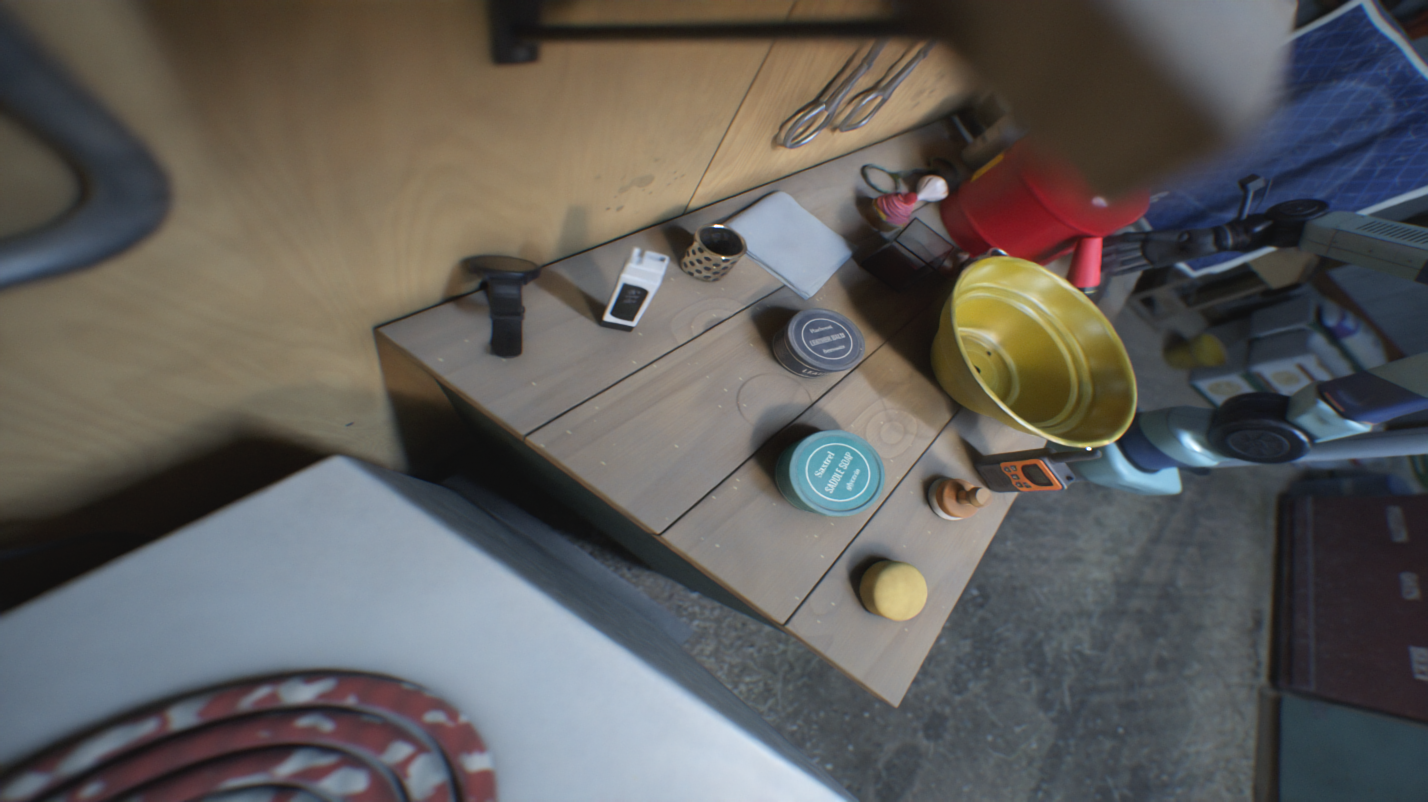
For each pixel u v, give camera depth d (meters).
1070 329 0.685
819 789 0.356
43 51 0.126
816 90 0.481
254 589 0.266
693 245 0.483
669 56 0.302
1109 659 1.716
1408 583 2.080
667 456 0.436
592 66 0.270
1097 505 2.033
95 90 0.152
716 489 0.445
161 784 0.222
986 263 0.581
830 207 0.684
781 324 0.558
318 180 0.229
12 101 0.131
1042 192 0.668
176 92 0.165
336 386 0.426
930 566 0.521
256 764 0.235
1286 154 1.006
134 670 0.238
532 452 0.584
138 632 0.243
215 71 0.166
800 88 0.455
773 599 0.429
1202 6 0.081
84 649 0.233
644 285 0.369
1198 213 1.156
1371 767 1.645
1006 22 0.061
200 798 0.226
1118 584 1.896
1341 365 2.711
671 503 0.421
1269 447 0.741
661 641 0.671
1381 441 0.775
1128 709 1.664
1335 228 0.688
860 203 0.721
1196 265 1.224
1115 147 0.064
